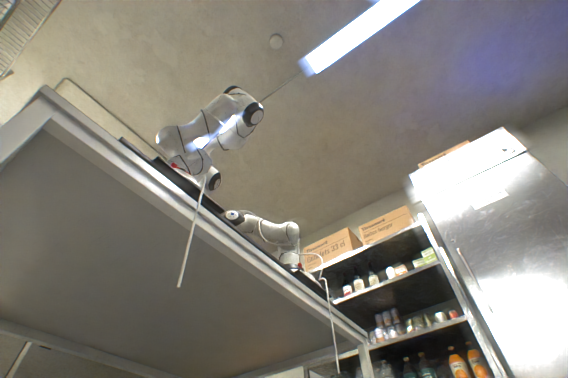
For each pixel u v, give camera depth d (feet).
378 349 6.545
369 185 11.000
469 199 6.440
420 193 7.288
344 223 11.826
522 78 8.565
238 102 4.363
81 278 4.004
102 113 8.765
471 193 6.493
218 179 5.034
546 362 4.283
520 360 4.454
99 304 4.451
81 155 2.749
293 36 7.622
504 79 8.563
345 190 11.113
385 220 8.758
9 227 3.322
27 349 5.418
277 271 4.059
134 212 3.247
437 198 6.930
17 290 4.130
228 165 10.174
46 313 4.563
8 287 4.074
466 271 5.629
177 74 8.126
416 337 6.220
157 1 7.003
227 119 4.257
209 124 4.153
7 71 4.911
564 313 4.473
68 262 3.770
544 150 8.764
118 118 8.889
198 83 8.313
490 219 5.925
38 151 2.704
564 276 4.724
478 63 8.237
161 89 8.377
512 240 5.466
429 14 7.402
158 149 9.649
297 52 7.882
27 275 3.914
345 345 5.570
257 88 8.478
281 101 8.761
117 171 2.712
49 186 2.969
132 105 8.645
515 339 4.627
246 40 7.640
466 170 6.889
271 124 9.236
